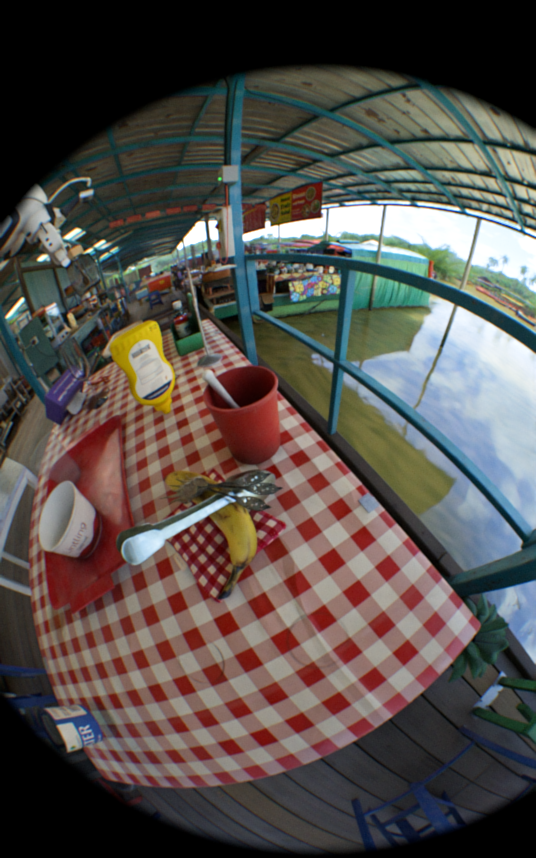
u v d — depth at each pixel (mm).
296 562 245
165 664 147
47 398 286
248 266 1066
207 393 252
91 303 1766
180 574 222
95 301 1828
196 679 145
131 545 138
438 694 511
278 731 116
